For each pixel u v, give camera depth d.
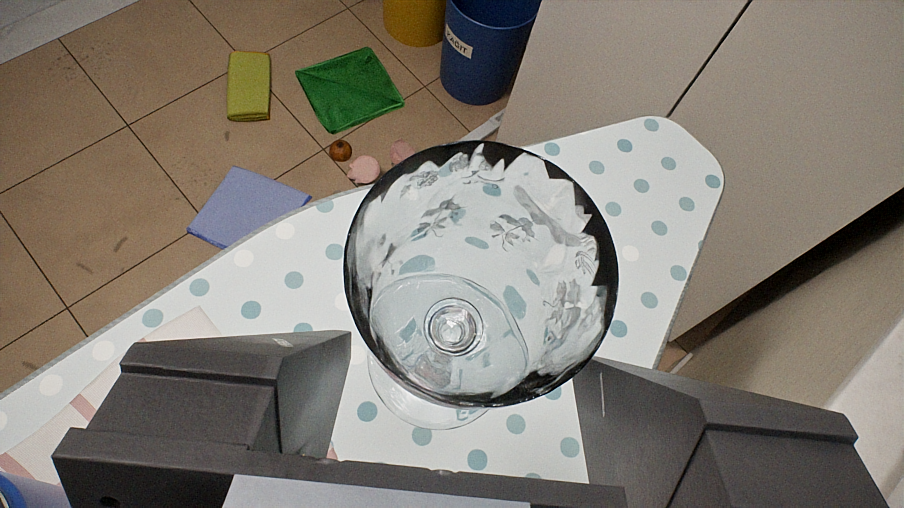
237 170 1.525
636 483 0.135
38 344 1.321
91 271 1.398
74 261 1.402
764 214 1.013
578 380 0.195
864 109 0.795
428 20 1.672
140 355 0.105
